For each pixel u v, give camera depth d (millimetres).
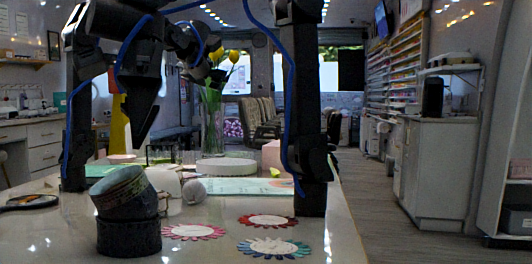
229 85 10333
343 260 595
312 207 808
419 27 4420
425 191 3273
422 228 3367
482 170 3003
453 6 3516
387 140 6721
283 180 1145
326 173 777
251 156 1665
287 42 740
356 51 8866
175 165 1196
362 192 4800
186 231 766
